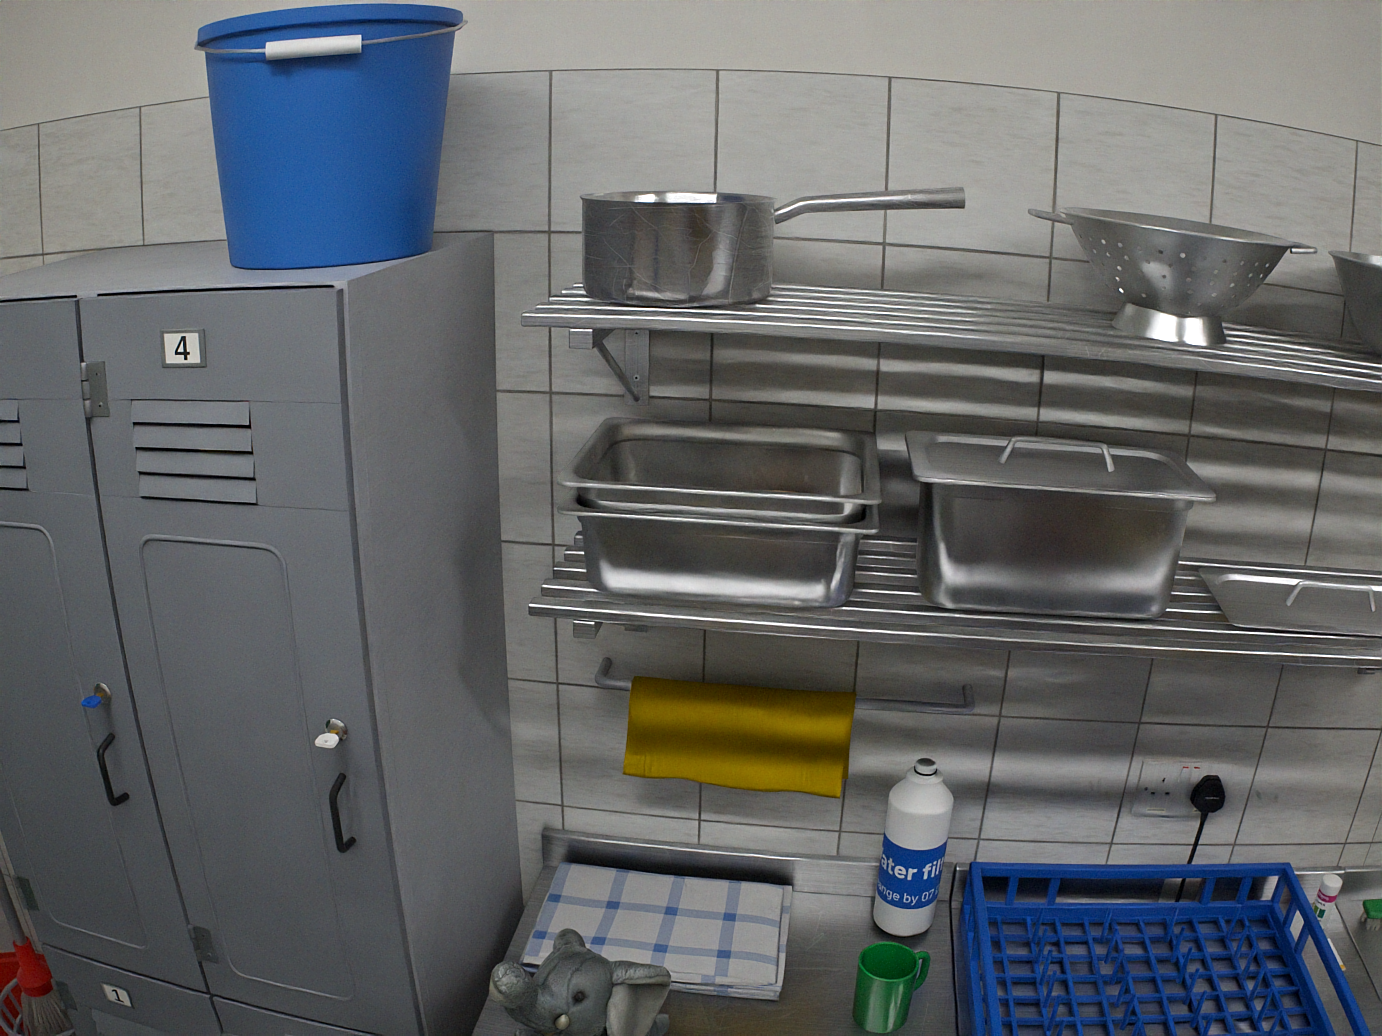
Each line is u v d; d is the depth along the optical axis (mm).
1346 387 975
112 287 995
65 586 1087
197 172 1371
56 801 1202
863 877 1570
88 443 1023
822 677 1491
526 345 1394
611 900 1530
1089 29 1163
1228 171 1191
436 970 1285
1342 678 1383
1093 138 1208
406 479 1134
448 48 1061
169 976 1277
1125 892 1524
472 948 1432
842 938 1494
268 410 981
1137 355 1001
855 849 1578
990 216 1260
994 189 1248
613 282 1108
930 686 1474
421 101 1038
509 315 1384
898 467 1381
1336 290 1215
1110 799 1495
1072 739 1472
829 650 1477
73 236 1426
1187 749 1453
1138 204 1225
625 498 1149
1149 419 1311
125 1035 1346
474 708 1410
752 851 1591
